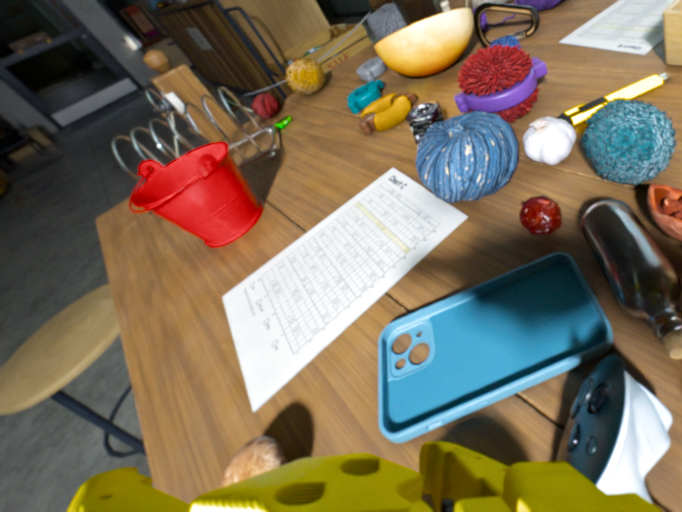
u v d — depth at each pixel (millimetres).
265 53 2718
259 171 578
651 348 225
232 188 439
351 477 51
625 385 169
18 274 2248
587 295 261
